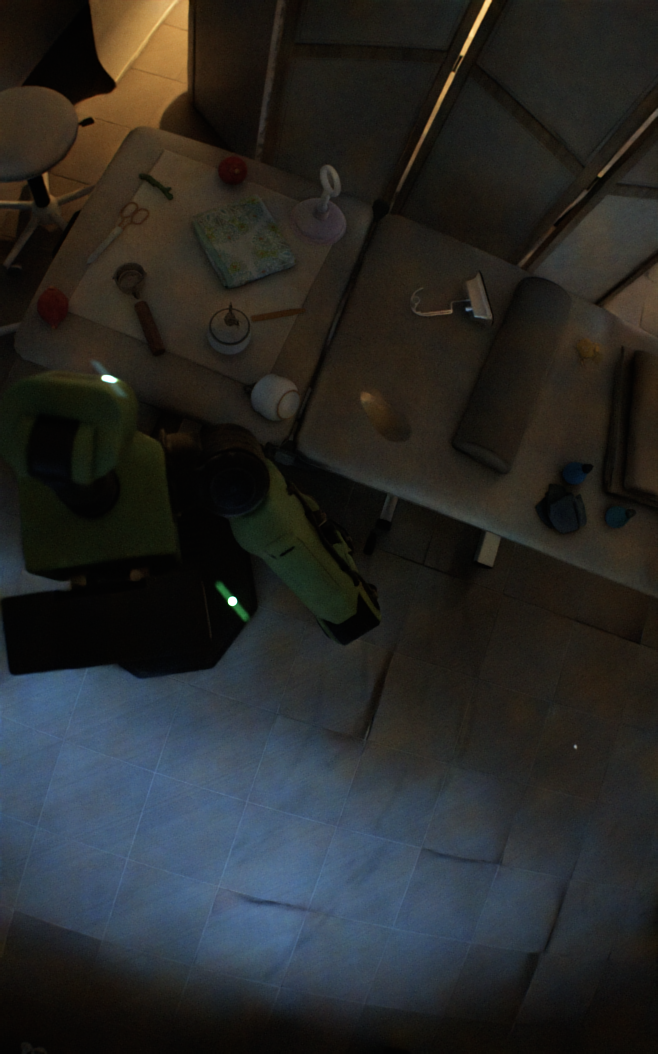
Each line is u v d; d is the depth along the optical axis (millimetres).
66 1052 1746
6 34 1804
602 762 2242
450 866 2087
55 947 1800
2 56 1857
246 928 1931
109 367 1385
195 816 1951
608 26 1075
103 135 2171
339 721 2079
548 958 2110
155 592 731
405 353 1526
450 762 2135
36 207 1970
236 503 837
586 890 2170
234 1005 1884
